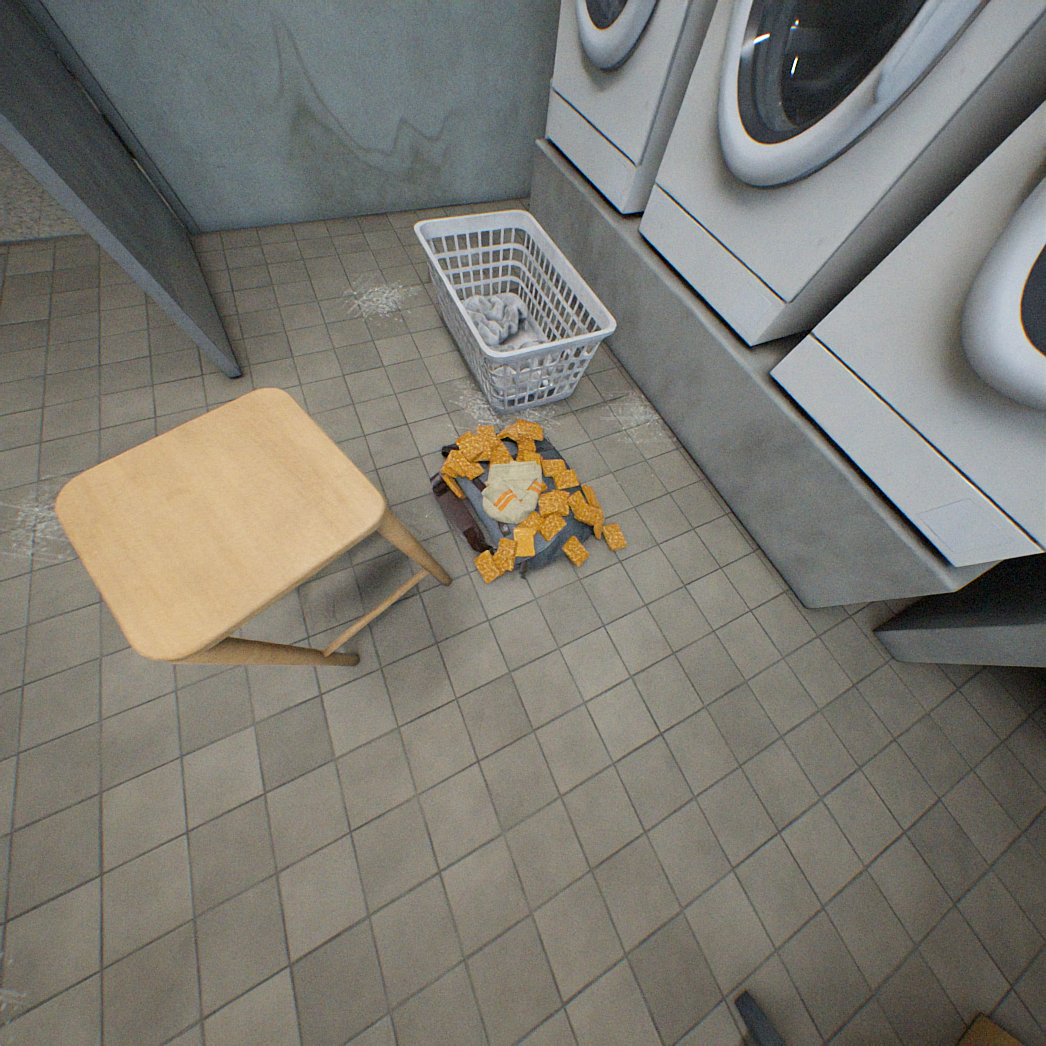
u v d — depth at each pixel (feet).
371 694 2.258
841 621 2.810
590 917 1.917
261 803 1.976
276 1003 1.675
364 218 4.475
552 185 3.729
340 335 3.565
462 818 2.039
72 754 1.983
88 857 1.816
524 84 4.044
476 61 3.733
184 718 2.104
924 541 2.004
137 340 3.273
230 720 2.123
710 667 2.546
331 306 3.732
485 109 4.095
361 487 1.239
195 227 3.945
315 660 1.736
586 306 2.969
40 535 2.459
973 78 1.336
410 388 3.366
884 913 2.054
